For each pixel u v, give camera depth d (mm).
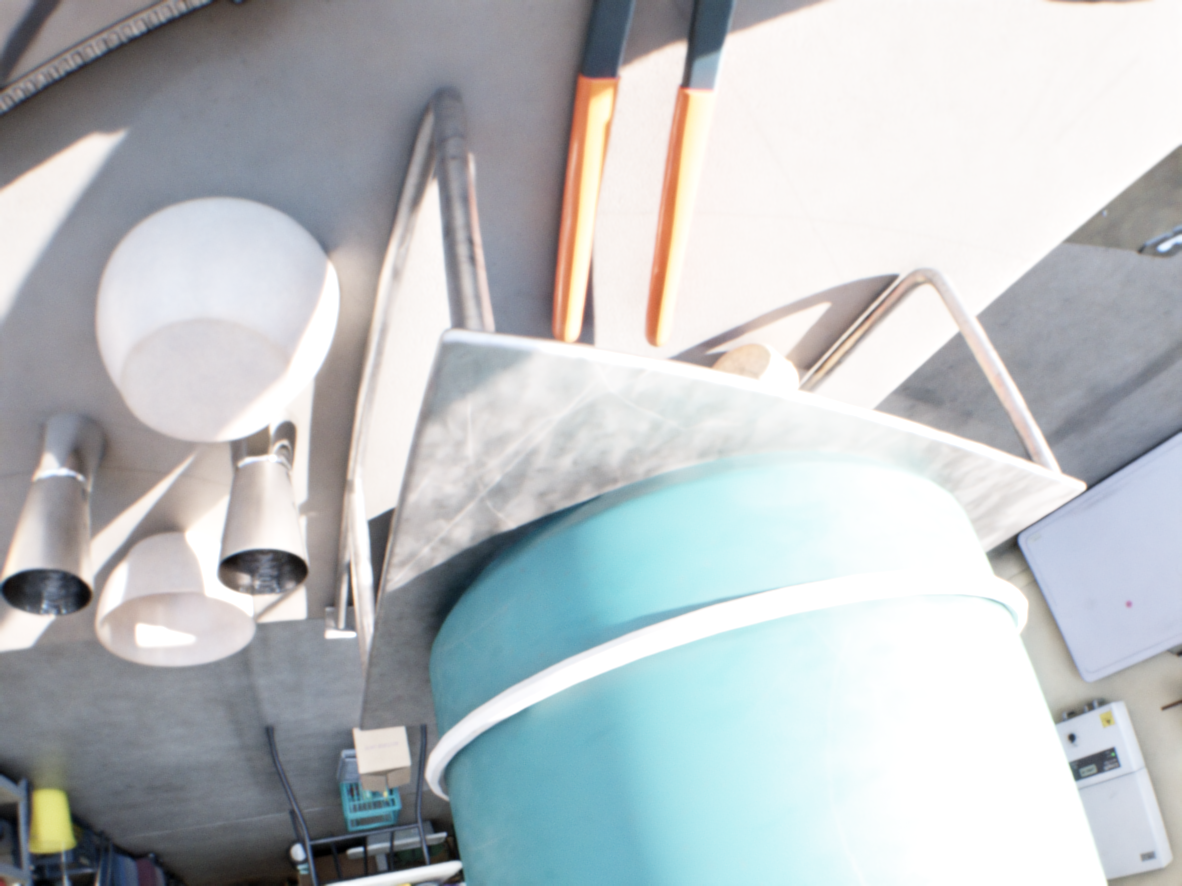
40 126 95
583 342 295
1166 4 138
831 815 146
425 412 126
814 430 173
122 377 164
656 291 255
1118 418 1894
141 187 136
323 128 150
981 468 216
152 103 111
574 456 157
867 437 182
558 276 243
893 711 154
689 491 165
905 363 370
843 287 298
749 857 146
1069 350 1493
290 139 148
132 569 282
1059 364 1551
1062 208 257
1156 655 2426
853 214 252
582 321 282
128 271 146
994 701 169
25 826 1948
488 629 181
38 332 160
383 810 3533
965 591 173
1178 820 2408
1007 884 150
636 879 151
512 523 177
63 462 201
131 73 99
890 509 176
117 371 164
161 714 2005
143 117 114
